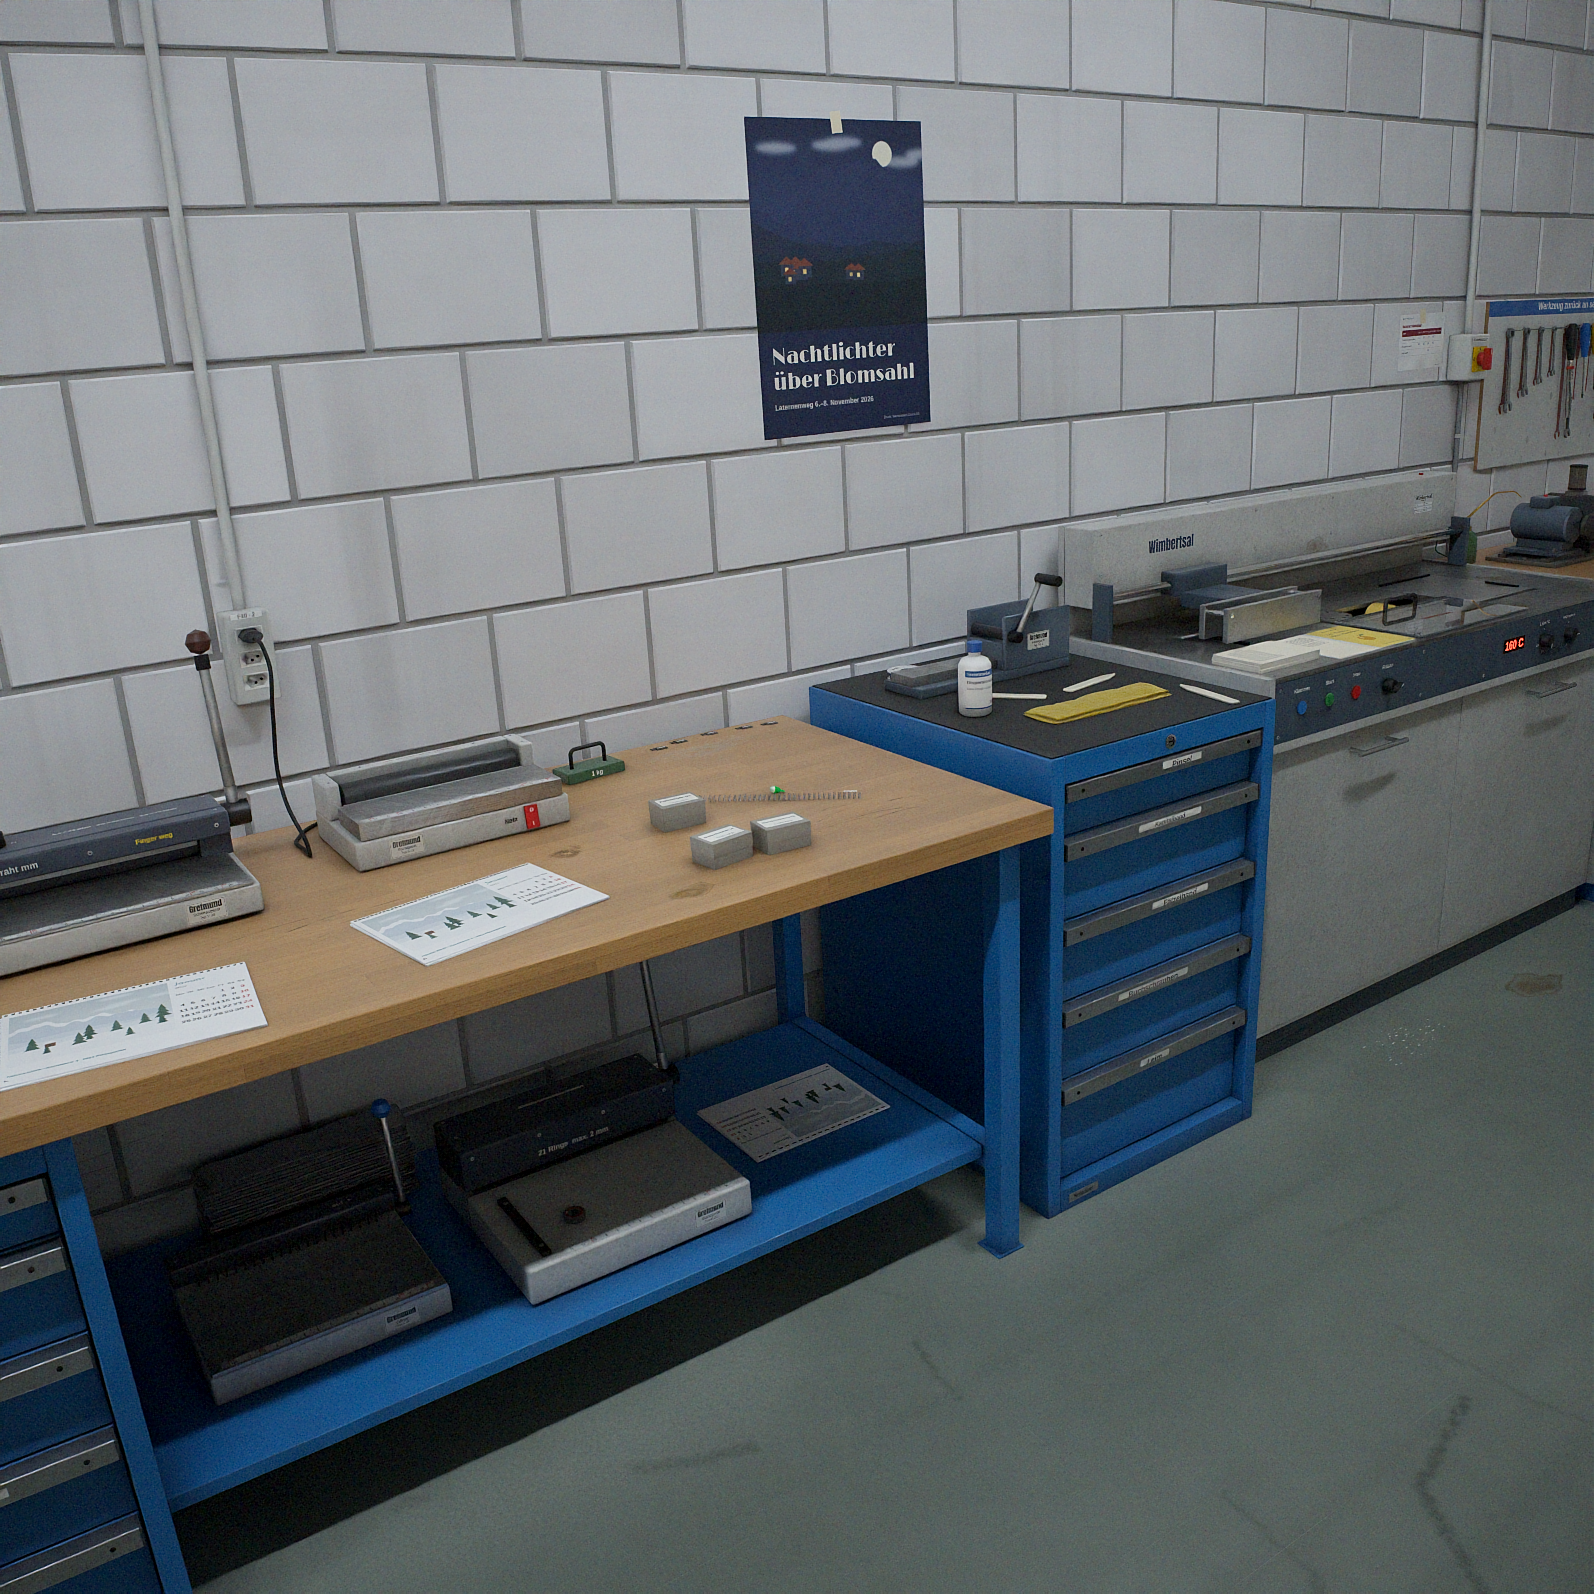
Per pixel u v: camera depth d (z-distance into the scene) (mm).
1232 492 3597
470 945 1886
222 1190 2293
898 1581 1894
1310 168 3480
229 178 2159
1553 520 3938
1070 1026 2602
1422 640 3068
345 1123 2461
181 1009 1742
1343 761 3037
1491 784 3404
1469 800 3364
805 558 2926
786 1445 2145
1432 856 3328
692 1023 3036
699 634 2821
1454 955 3538
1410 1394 2163
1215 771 2663
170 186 2098
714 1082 2795
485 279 2418
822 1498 2041
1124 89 3095
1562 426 4361
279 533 2329
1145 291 3268
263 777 2408
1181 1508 1983
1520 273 4076
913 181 2847
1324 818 3046
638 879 2095
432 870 2176
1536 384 4228
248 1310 2097
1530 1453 2030
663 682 2801
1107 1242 2578
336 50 2203
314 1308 2096
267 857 2272
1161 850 2629
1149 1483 2031
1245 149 3342
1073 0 2966
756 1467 2106
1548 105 3973
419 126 2297
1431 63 3647
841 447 2911
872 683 2932
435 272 2369
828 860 2128
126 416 2158
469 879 2131
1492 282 4009
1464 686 3205
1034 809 2297
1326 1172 2743
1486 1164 2732
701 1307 2467
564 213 2467
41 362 2076
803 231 2736
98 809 2271
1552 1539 1880
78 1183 1602
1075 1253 2553
